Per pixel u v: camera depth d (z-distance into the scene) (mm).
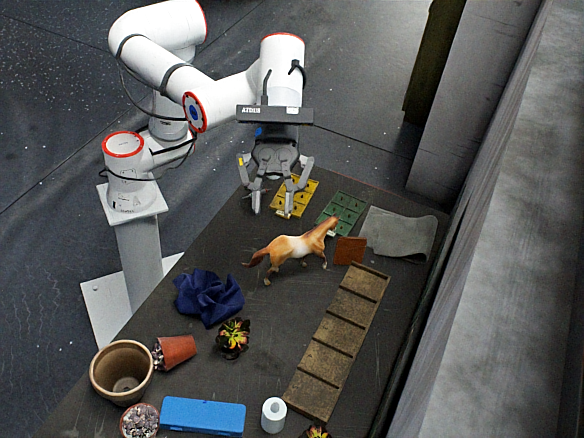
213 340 1180
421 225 1424
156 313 1217
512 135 886
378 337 1215
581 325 588
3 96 3056
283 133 914
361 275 1324
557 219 755
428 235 1383
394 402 1115
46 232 2390
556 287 671
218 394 1096
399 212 1497
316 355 1164
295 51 955
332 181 1566
